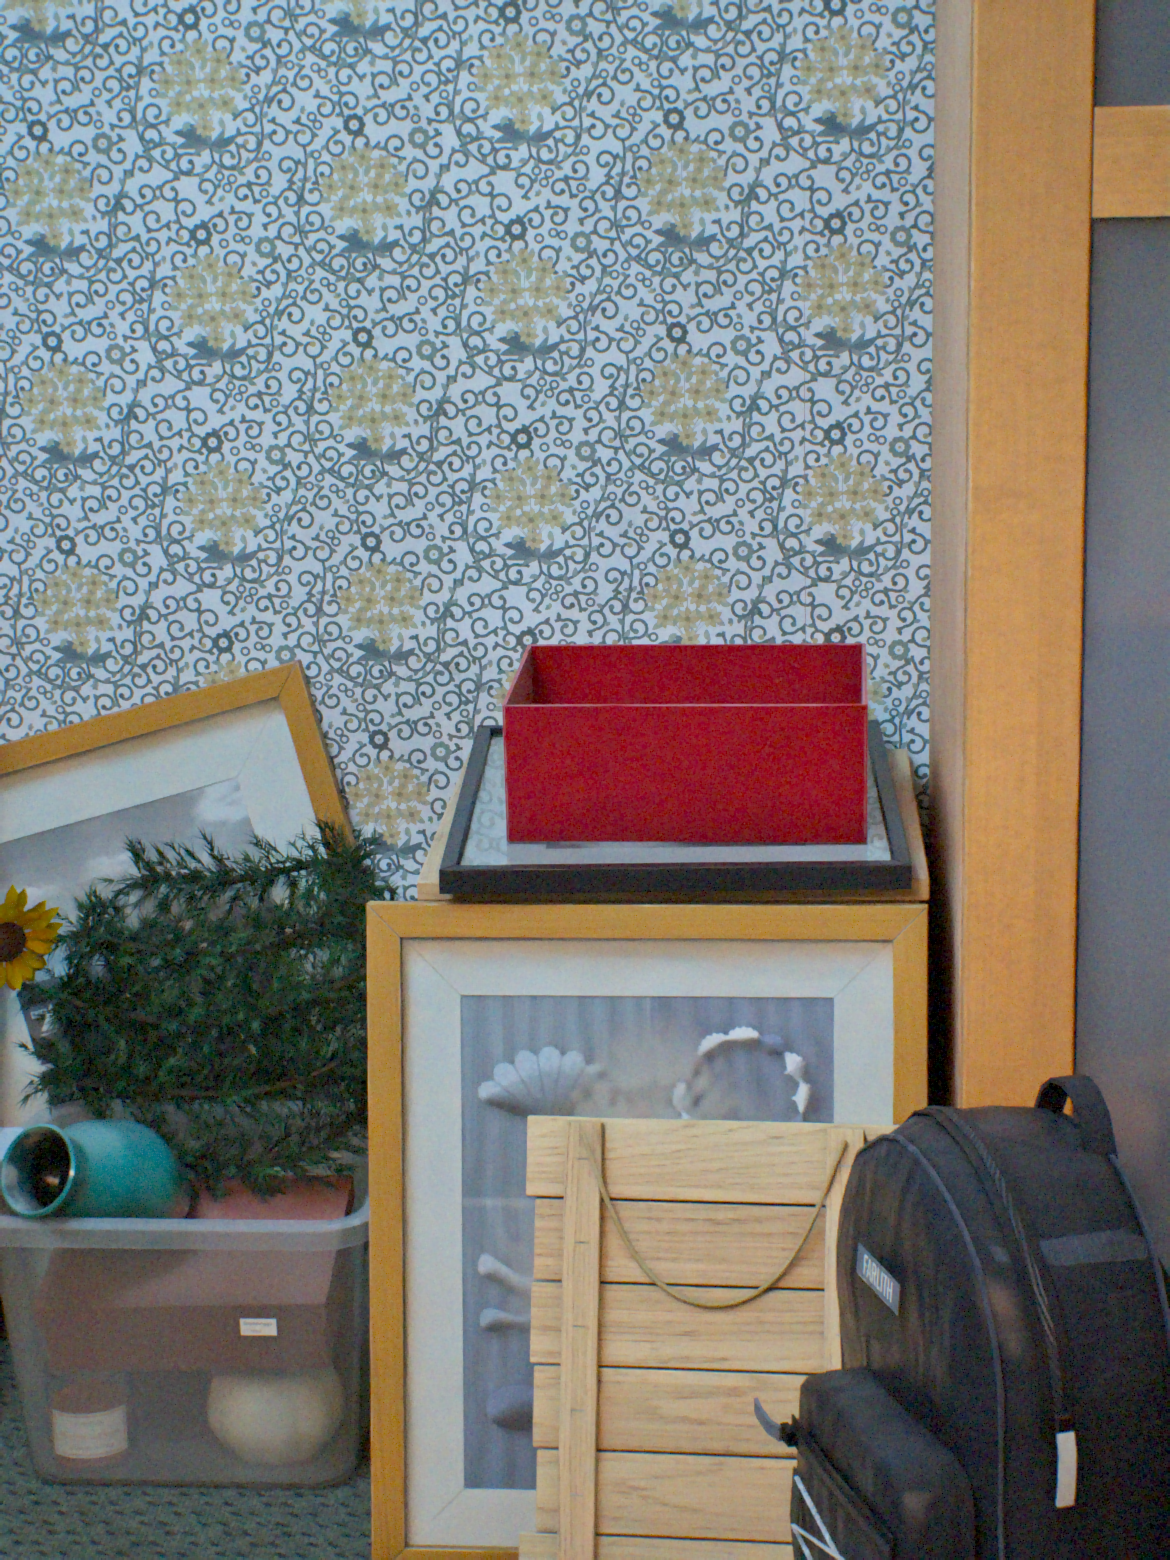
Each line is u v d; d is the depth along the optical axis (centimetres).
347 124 264.1
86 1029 275.0
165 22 262.9
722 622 273.1
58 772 279.3
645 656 257.6
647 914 233.6
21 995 269.3
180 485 273.1
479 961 236.4
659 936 233.7
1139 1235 202.4
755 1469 231.8
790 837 239.8
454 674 275.9
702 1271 233.2
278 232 266.8
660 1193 233.9
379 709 277.2
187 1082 262.8
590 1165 233.6
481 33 261.4
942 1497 200.1
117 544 274.8
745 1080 235.3
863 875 232.2
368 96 263.4
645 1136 234.3
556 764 239.8
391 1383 237.8
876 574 271.2
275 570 274.5
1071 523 217.1
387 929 235.5
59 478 273.6
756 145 262.4
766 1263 232.6
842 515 270.0
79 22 263.3
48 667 278.1
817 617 272.5
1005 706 220.8
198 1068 281.9
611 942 235.4
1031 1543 199.1
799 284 265.1
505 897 237.5
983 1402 198.5
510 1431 238.8
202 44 263.2
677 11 260.0
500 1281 238.1
